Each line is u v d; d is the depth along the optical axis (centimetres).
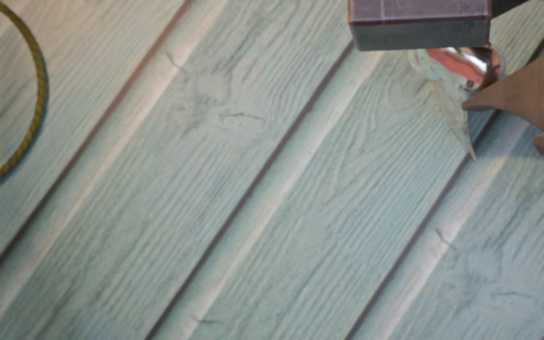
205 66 58.5
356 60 58.6
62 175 57.7
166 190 57.7
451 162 58.0
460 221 57.6
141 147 57.9
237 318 56.9
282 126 58.2
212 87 58.4
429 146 58.1
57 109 58.2
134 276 57.1
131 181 57.7
